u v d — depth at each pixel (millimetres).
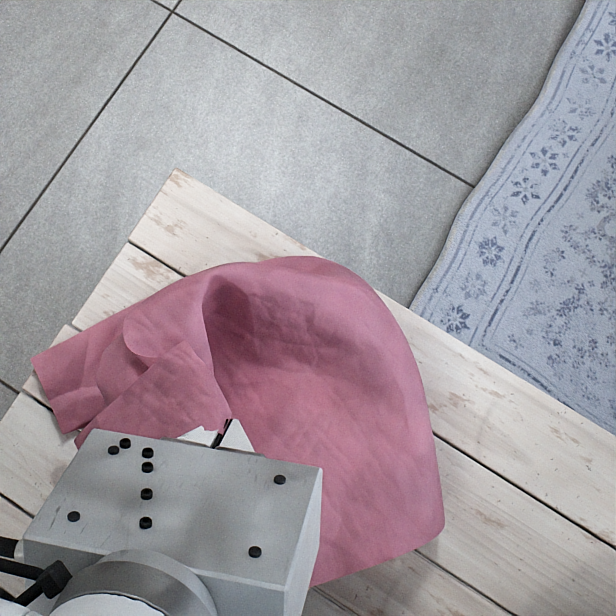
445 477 744
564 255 1553
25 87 1638
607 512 737
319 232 1566
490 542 729
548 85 1639
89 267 1543
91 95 1635
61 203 1575
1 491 736
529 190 1585
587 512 737
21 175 1589
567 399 1483
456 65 1661
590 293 1534
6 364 1494
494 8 1696
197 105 1632
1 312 1519
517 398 763
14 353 1499
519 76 1656
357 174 1597
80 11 1684
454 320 1517
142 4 1689
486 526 733
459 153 1611
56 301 1525
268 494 529
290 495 529
